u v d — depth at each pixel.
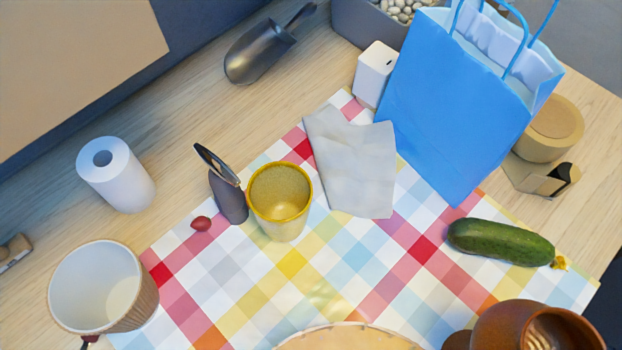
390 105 0.589
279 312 0.525
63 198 0.601
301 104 0.678
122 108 0.676
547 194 0.590
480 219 0.538
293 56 0.727
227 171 0.445
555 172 0.565
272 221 0.466
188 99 0.684
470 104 0.465
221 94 0.688
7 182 0.613
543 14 1.230
